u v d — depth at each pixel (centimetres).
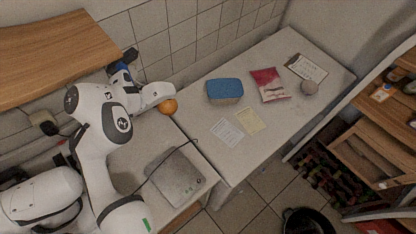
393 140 125.4
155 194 96.7
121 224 49.6
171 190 96.2
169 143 107.8
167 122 112.9
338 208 189.1
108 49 63.9
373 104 115.7
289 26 161.4
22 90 55.7
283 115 126.2
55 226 67.9
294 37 156.4
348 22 132.7
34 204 57.1
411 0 111.8
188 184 97.9
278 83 132.0
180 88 141.7
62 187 59.6
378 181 137.3
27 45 62.1
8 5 62.3
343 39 140.0
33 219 57.7
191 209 170.3
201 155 106.3
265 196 189.0
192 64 131.9
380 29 123.4
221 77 135.2
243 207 183.5
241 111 125.1
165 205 94.9
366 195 151.6
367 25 126.5
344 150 143.6
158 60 111.1
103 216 51.4
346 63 146.9
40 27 65.5
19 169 92.6
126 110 65.3
